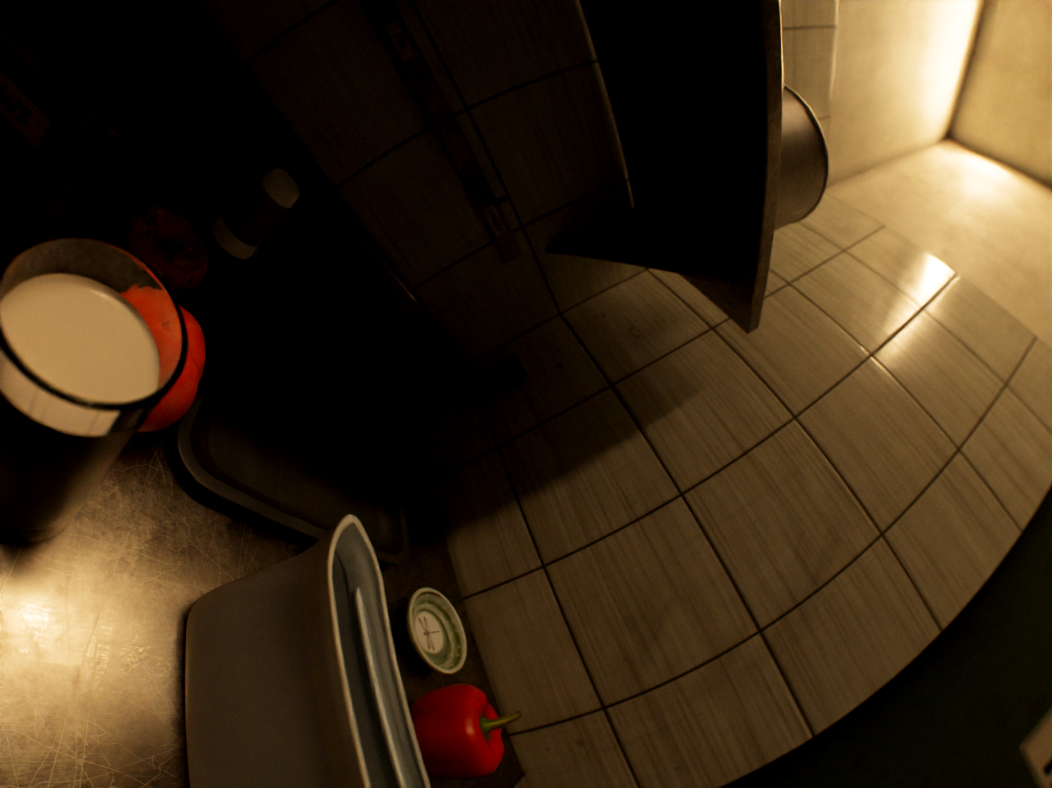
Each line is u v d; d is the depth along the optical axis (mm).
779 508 347
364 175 358
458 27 257
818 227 543
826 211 558
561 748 281
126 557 96
